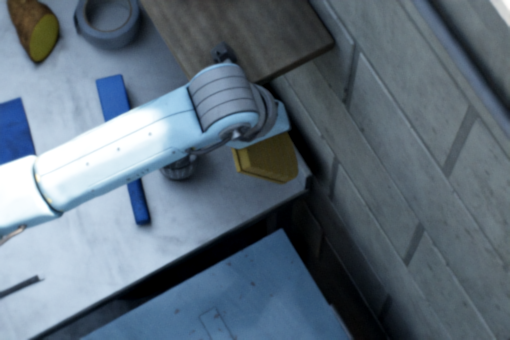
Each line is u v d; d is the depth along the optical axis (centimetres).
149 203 191.1
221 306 180.5
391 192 160.7
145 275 186.7
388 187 160.8
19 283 185.6
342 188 185.5
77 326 244.5
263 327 179.3
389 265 182.1
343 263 215.7
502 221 125.4
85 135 138.4
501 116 106.8
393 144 148.4
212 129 132.4
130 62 200.4
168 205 191.0
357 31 139.6
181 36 148.6
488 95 107.6
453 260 149.4
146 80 199.1
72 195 137.5
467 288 149.8
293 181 192.4
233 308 180.4
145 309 180.4
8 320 184.1
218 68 133.0
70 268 187.1
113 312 245.6
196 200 191.3
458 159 128.5
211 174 192.9
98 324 244.6
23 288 185.9
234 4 150.3
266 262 183.1
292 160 161.5
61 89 198.6
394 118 142.6
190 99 136.4
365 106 151.4
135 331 179.1
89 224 189.8
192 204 191.0
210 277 182.2
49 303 185.0
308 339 178.6
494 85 109.2
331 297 243.9
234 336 178.8
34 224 140.1
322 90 167.6
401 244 169.6
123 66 200.1
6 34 202.4
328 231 213.0
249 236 251.6
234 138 133.2
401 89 135.3
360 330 232.4
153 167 136.7
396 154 149.3
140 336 178.8
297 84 179.4
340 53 149.5
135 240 188.8
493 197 124.3
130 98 197.9
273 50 147.9
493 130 115.0
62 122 196.3
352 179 177.2
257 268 182.7
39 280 186.0
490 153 118.7
